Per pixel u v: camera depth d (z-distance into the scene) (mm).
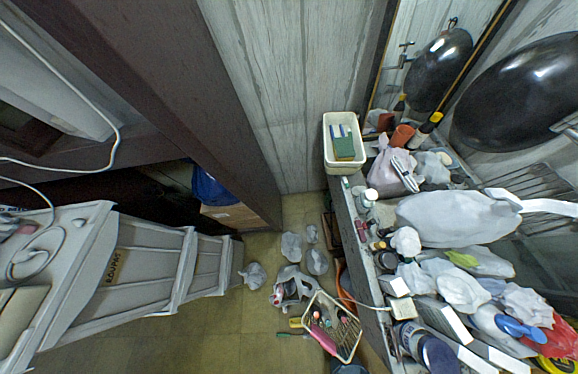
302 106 620
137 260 441
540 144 322
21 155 261
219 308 1040
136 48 181
